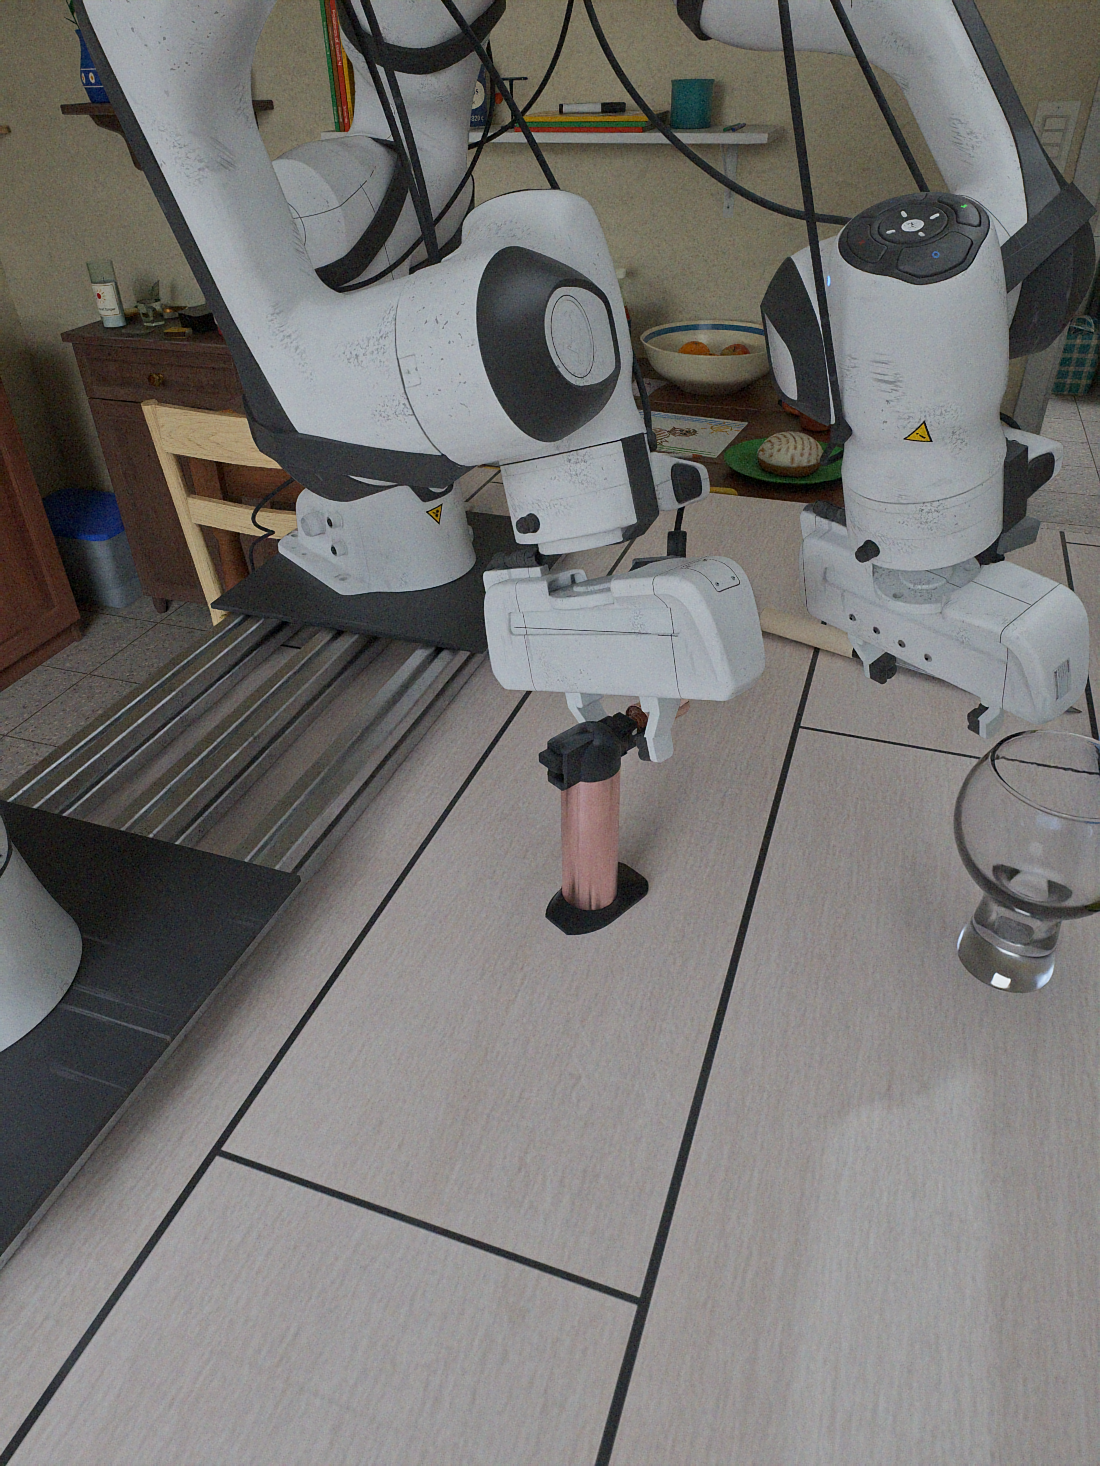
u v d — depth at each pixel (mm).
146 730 826
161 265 2623
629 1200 512
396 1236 499
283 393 487
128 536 2758
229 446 1643
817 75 1933
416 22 712
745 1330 460
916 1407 433
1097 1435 423
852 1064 577
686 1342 456
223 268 453
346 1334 462
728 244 2151
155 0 362
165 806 723
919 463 519
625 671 584
